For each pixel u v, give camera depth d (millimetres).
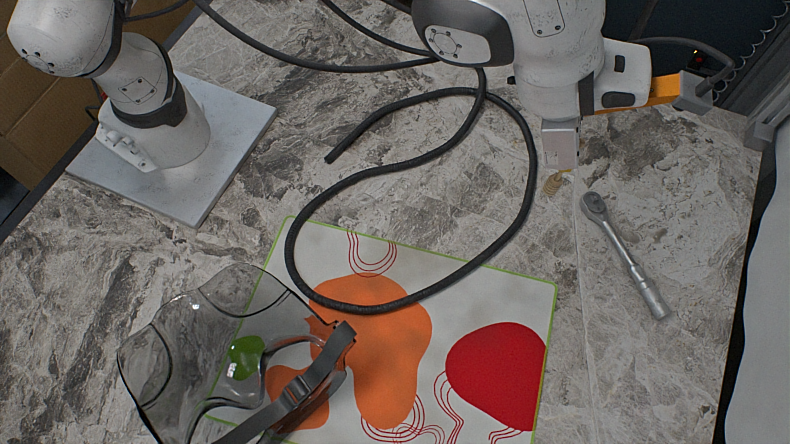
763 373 789
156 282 932
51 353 876
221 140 1048
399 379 853
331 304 894
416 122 1087
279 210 996
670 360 868
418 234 973
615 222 983
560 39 459
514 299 913
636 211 993
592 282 930
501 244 948
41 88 1103
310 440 812
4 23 1185
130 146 1018
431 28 502
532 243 964
